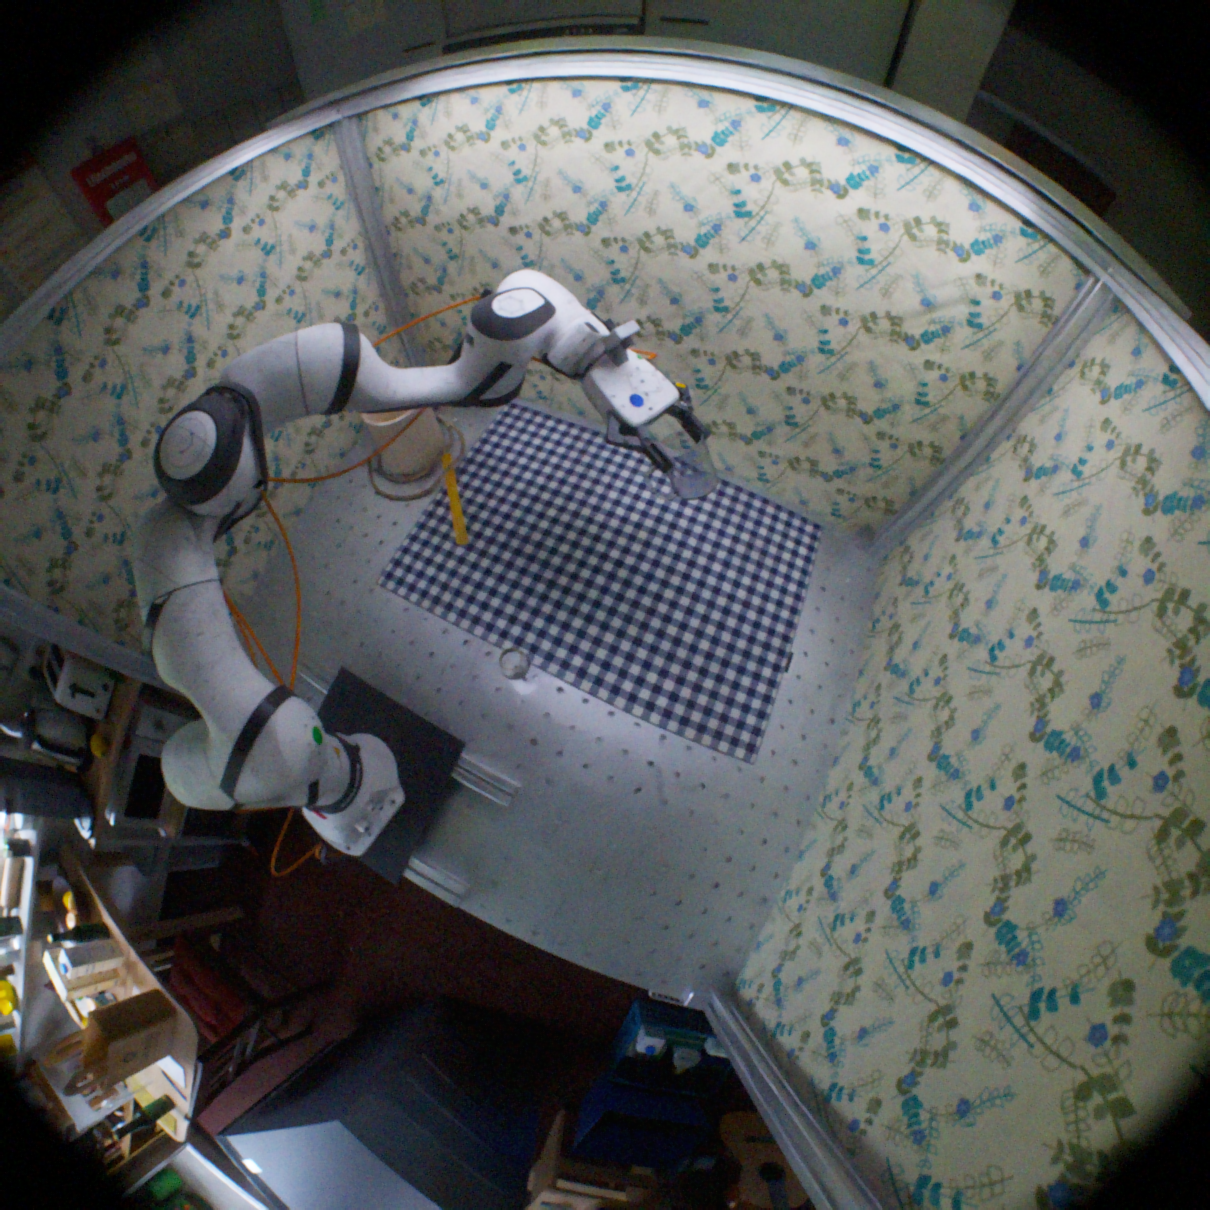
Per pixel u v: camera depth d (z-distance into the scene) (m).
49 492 0.265
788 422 0.775
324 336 0.358
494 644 0.830
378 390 0.455
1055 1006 0.110
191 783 0.320
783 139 0.307
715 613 0.864
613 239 0.569
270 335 0.589
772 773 0.760
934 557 0.666
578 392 0.955
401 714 0.732
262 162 0.299
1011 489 0.461
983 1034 0.152
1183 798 0.097
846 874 0.526
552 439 1.004
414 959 1.208
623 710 0.795
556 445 0.997
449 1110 0.636
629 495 0.953
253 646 0.806
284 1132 0.308
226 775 0.328
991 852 0.289
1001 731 0.359
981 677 0.434
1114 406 0.230
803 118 0.264
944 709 0.491
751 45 0.296
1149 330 0.131
